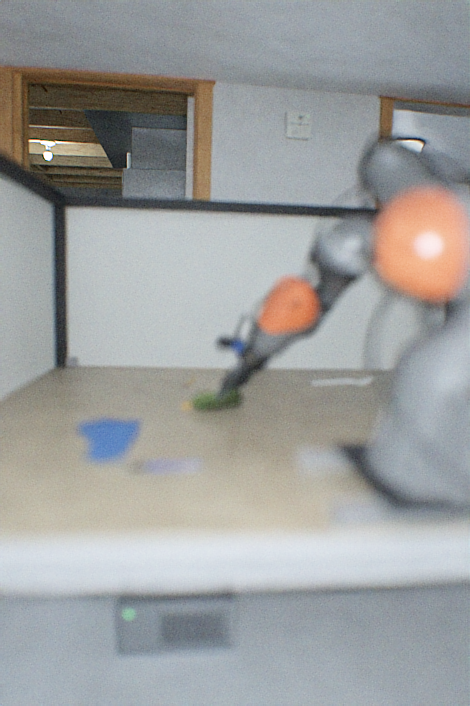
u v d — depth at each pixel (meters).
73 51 1.996
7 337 1.333
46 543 0.594
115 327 1.850
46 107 3.083
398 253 0.685
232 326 1.890
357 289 1.914
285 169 2.378
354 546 0.610
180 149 3.501
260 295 1.883
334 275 1.111
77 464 0.851
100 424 1.066
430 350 0.708
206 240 1.836
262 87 2.310
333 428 1.120
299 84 2.282
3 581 0.570
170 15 1.709
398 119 3.130
